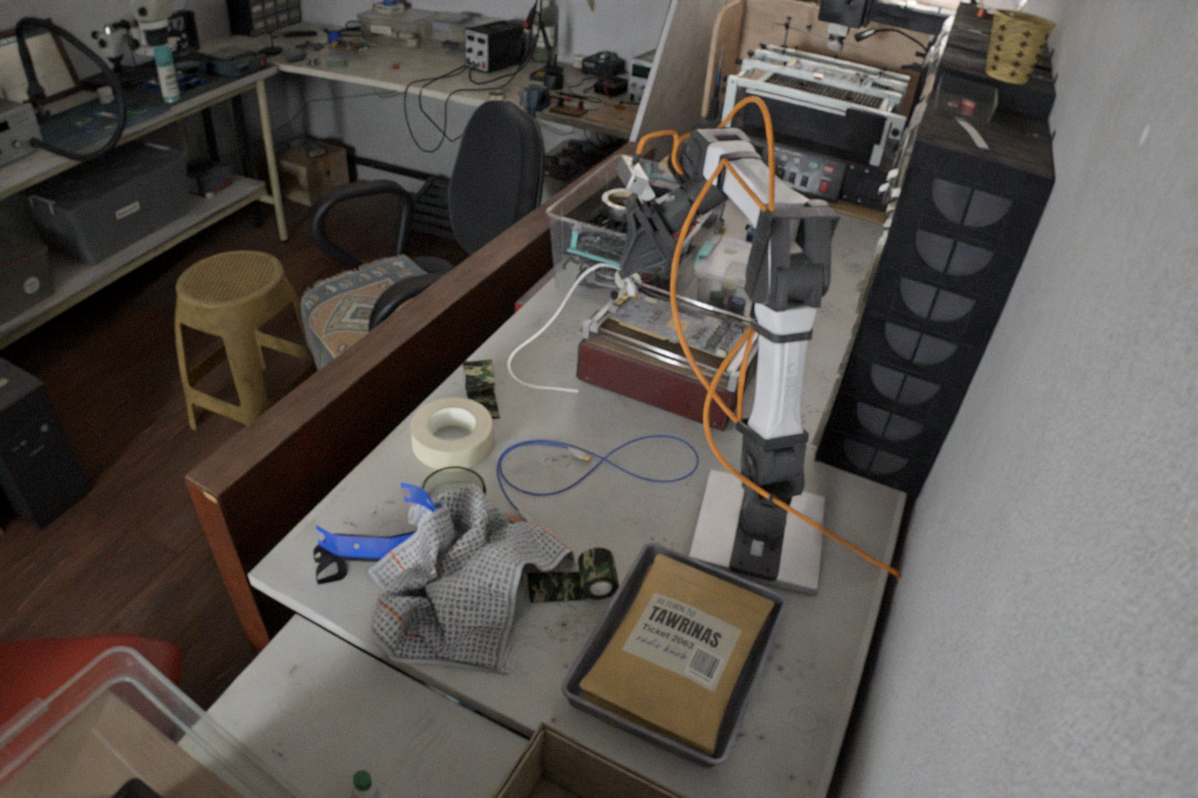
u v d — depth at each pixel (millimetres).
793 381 1009
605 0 2739
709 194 1138
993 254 1017
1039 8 1606
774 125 2108
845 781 875
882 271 1045
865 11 1955
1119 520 382
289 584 1051
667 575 1029
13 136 2120
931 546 942
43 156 2186
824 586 1083
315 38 3171
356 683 963
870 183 1986
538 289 1701
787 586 1072
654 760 880
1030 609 477
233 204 3053
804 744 896
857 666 981
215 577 1948
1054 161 916
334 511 1158
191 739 885
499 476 1225
